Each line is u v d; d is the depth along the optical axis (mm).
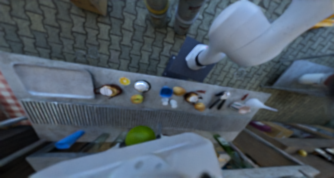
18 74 312
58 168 71
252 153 1281
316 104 1775
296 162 367
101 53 942
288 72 1135
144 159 62
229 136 667
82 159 82
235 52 226
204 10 879
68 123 421
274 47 186
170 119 481
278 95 1534
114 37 890
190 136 121
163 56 1026
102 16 809
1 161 346
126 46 939
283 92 1516
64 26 809
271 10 945
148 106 456
